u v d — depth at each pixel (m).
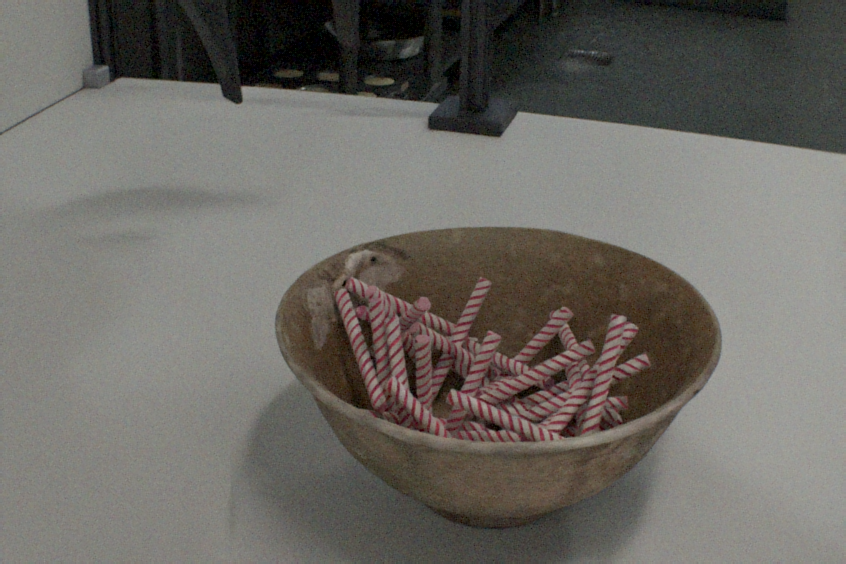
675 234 0.669
